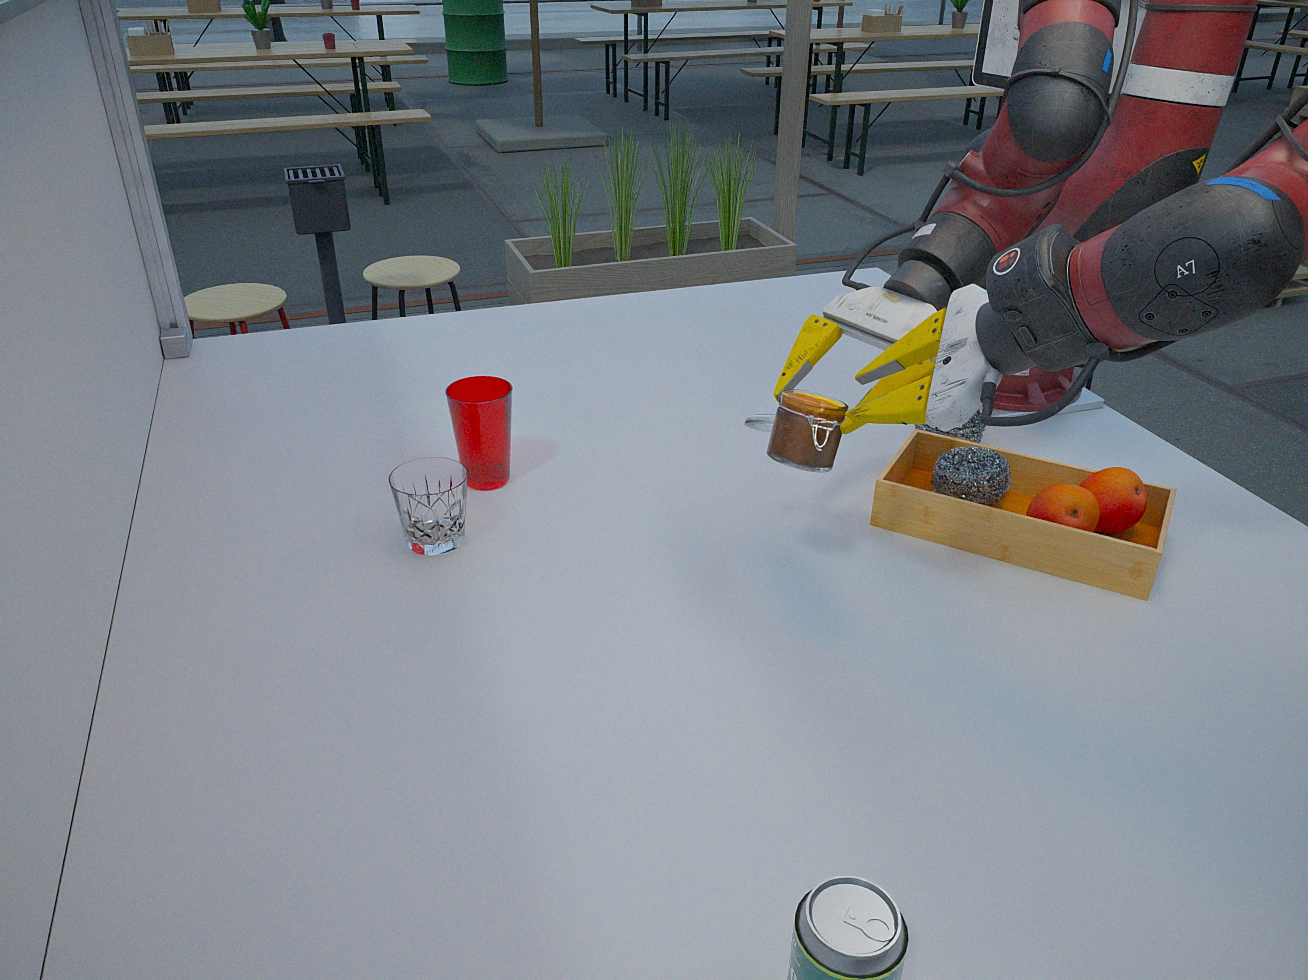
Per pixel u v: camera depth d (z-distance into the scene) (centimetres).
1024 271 72.1
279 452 133.2
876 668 96.5
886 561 112.1
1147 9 109.4
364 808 81.4
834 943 58.4
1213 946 71.1
